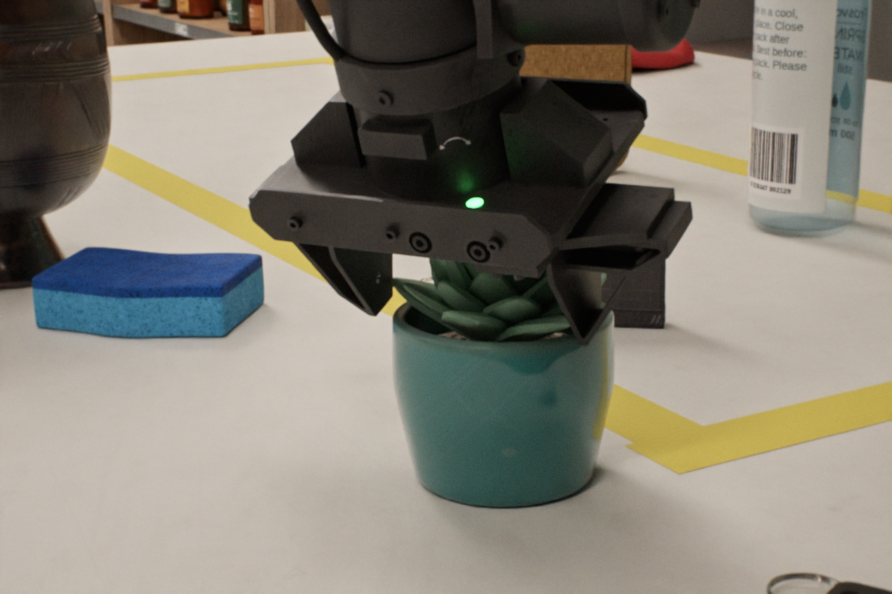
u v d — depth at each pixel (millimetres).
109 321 798
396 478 622
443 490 597
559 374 573
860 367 738
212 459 645
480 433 577
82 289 801
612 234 524
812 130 943
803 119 942
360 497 606
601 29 481
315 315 832
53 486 623
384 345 782
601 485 612
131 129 1352
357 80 519
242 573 547
